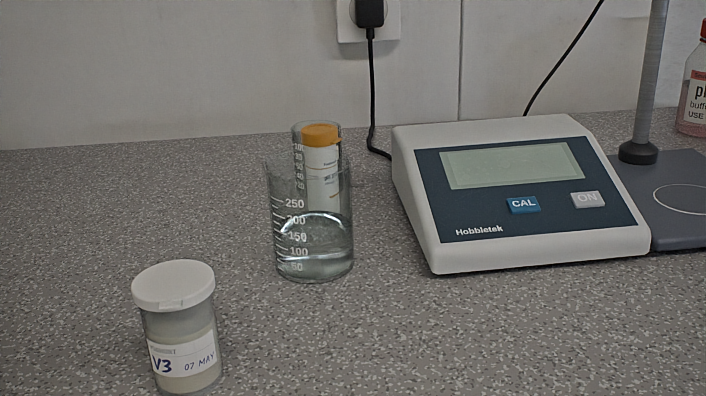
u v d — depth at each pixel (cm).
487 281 56.2
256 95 94.7
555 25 94.0
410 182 61.8
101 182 78.6
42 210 72.3
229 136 91.3
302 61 93.3
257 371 47.0
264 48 92.1
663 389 43.7
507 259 56.1
